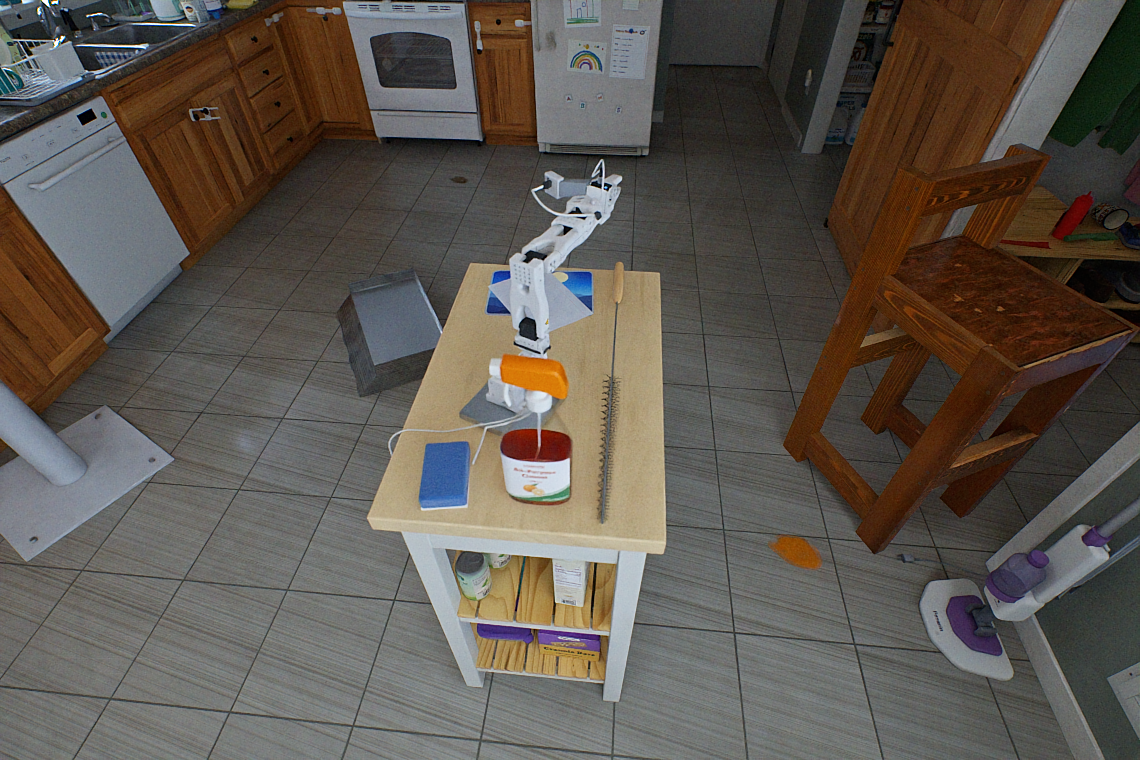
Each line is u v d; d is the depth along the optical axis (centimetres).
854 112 401.6
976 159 190.0
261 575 173.4
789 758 138.9
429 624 162.5
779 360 241.2
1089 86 197.3
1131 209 234.0
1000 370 123.2
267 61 329.3
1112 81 192.4
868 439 210.3
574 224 92.0
